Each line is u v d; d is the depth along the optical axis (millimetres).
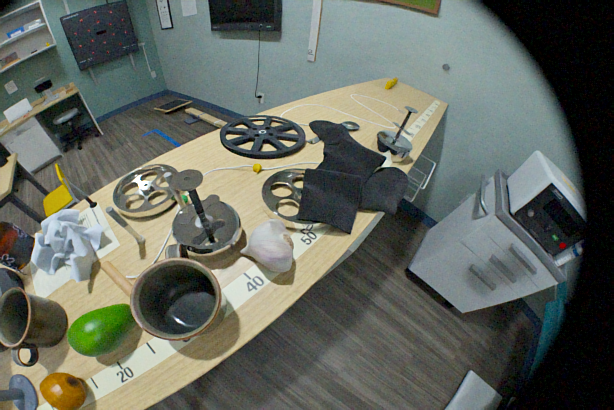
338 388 742
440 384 630
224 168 360
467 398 483
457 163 867
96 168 1816
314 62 1125
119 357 182
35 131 1573
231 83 1849
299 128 422
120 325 176
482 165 739
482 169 750
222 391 768
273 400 732
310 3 773
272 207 282
